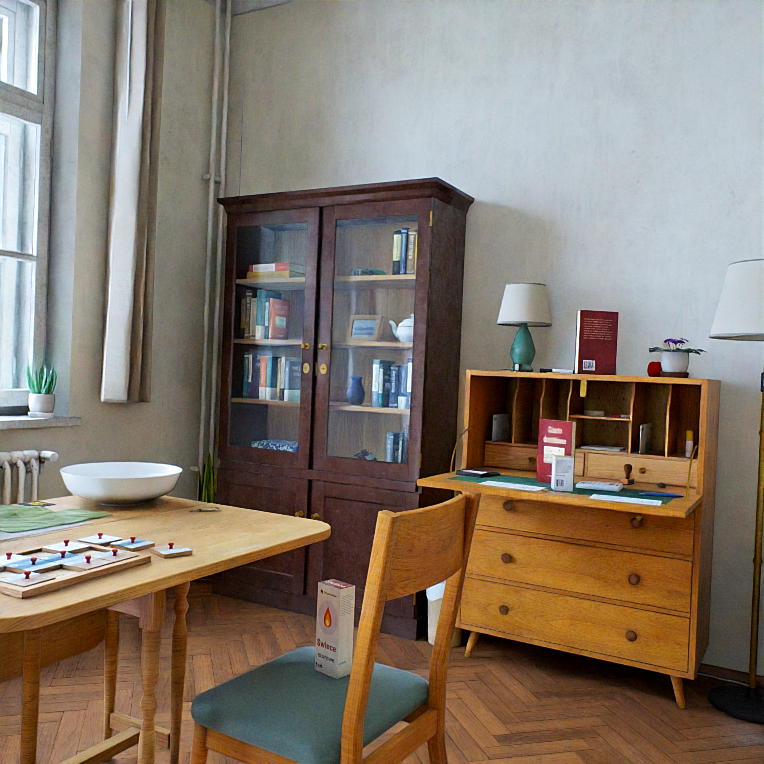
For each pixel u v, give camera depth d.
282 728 1.397
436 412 3.281
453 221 3.347
